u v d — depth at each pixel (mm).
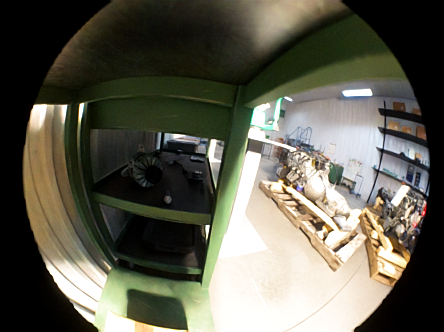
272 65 93
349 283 329
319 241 800
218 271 609
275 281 547
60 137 112
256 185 2291
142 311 162
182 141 1355
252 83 147
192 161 979
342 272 470
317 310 248
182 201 421
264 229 1104
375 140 2217
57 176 113
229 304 390
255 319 293
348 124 3556
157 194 418
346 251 574
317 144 5656
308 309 282
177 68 134
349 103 3262
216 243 273
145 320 130
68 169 135
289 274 593
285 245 896
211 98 186
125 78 136
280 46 63
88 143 209
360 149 3020
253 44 71
